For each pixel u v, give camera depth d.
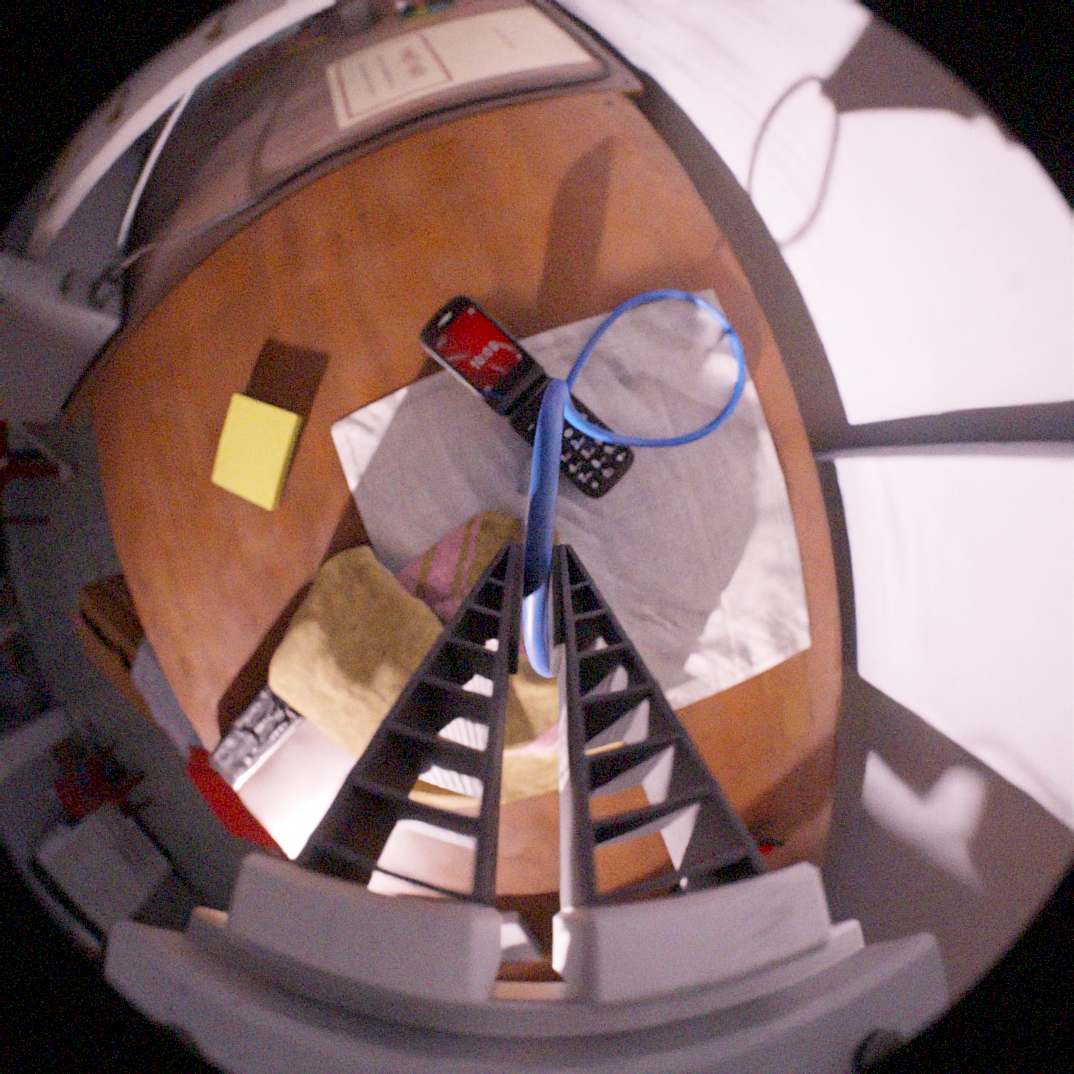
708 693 0.278
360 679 0.215
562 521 0.256
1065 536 0.066
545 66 0.199
